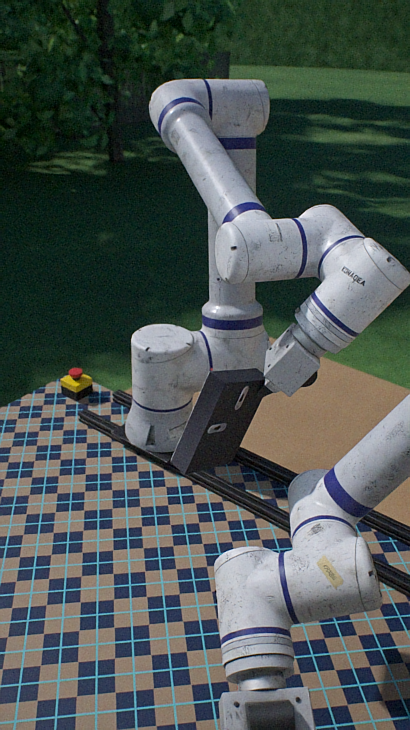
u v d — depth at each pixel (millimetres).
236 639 852
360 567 850
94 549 1372
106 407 1858
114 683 1103
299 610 867
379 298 950
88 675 1114
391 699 1095
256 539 1415
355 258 955
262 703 804
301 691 825
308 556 887
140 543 1392
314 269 1033
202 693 1092
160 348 1513
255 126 1449
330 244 1007
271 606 872
